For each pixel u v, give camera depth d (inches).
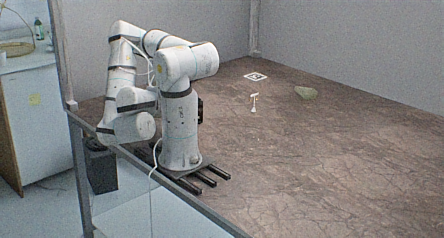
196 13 97.04
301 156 68.49
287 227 53.36
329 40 96.20
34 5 125.12
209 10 99.30
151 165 65.06
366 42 89.99
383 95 90.59
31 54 111.35
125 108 61.84
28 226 106.77
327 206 57.28
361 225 54.05
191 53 57.15
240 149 69.95
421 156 69.42
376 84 91.03
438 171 65.59
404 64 85.51
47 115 115.95
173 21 93.51
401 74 86.52
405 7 82.27
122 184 123.51
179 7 93.34
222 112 82.10
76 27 79.27
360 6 88.72
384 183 62.38
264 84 95.34
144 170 67.26
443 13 77.75
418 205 57.97
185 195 59.94
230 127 76.71
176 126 59.81
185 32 96.74
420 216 55.92
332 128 77.36
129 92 61.83
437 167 66.60
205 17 99.20
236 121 78.87
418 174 64.71
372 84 91.69
